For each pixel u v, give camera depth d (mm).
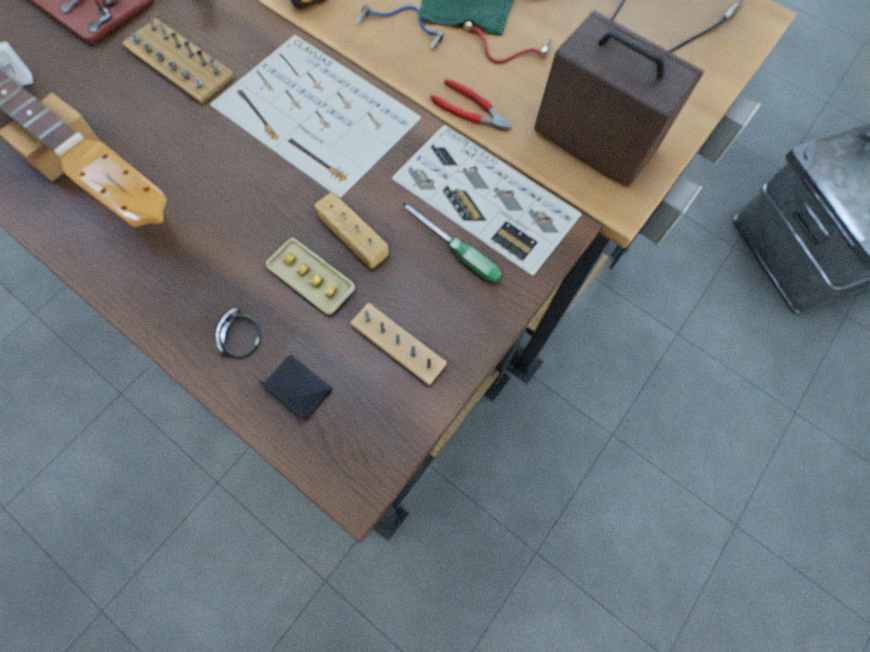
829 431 1650
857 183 1561
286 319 815
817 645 1436
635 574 1486
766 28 1072
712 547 1518
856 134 1628
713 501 1564
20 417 1590
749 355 1733
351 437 754
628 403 1663
